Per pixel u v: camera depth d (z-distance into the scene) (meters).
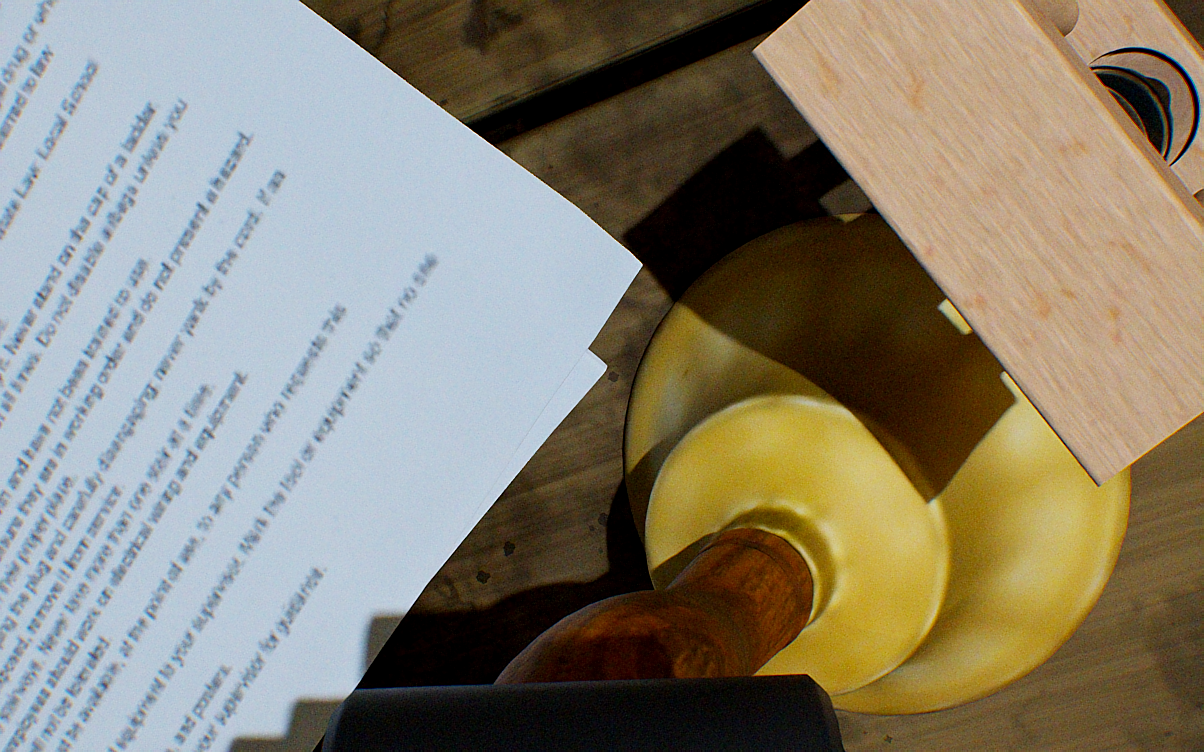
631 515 0.384
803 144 0.363
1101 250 0.231
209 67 0.382
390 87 0.372
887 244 0.353
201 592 0.401
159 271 0.392
